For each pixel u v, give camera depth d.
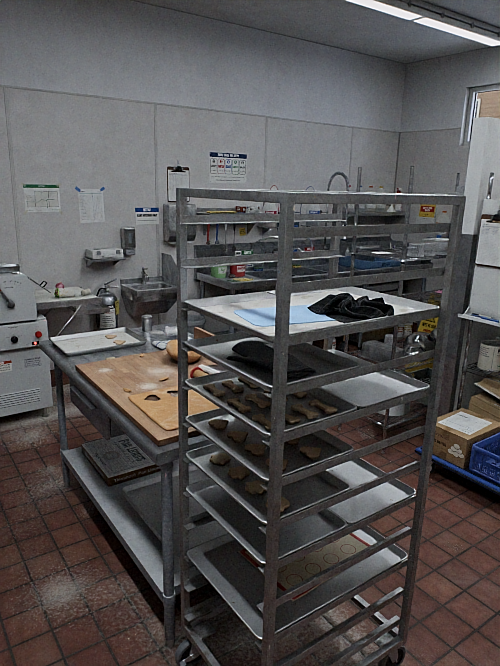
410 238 6.480
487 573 2.509
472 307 3.424
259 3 4.264
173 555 1.958
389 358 3.582
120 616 2.205
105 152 4.439
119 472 2.739
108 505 2.543
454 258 1.536
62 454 3.035
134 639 2.095
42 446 3.601
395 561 1.857
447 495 3.149
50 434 3.775
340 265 6.068
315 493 1.572
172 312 5.173
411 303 1.698
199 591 2.354
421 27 4.769
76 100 4.211
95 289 4.670
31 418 4.019
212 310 1.579
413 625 2.198
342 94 5.752
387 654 1.866
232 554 1.872
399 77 6.181
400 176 6.477
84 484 2.725
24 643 2.060
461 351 3.566
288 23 4.770
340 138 5.882
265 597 1.432
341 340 6.302
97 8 4.138
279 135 5.405
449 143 5.874
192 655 1.947
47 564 2.492
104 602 2.276
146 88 4.510
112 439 3.059
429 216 6.187
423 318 1.559
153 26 4.420
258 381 1.319
